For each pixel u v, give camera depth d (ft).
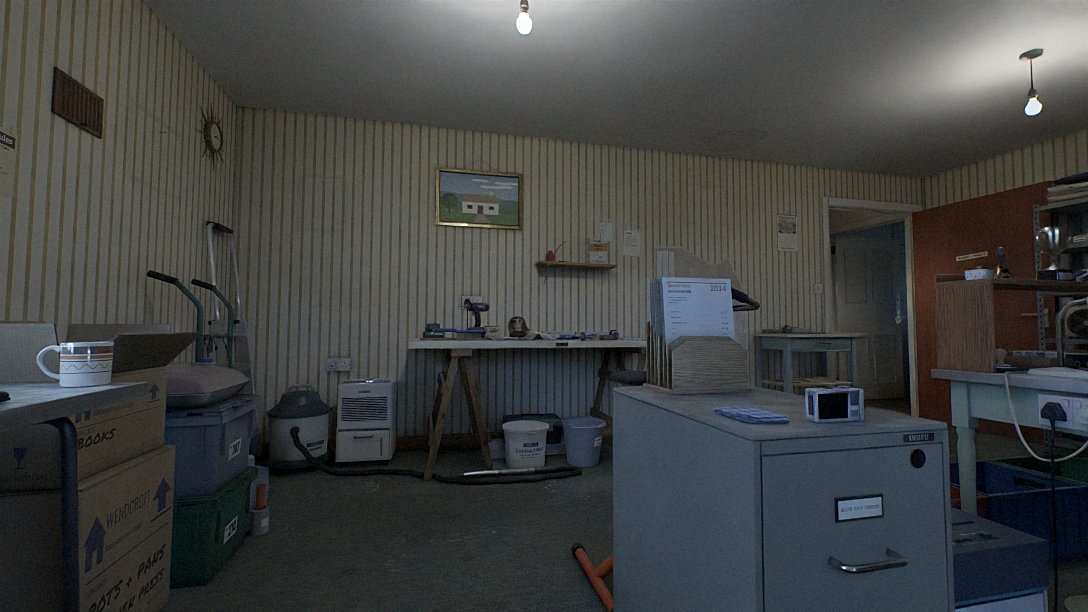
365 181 10.823
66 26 5.494
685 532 3.016
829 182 14.061
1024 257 11.929
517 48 8.088
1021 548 3.208
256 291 10.165
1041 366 4.963
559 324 11.797
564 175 12.017
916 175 14.712
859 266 18.782
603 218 12.224
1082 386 3.992
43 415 2.533
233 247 9.741
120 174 6.477
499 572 5.435
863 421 2.741
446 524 6.743
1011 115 10.542
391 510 7.245
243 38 7.842
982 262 12.842
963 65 8.547
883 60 8.399
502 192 11.566
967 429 4.985
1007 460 7.183
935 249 14.052
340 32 7.669
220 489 5.355
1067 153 11.539
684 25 7.450
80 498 3.552
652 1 6.904
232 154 10.028
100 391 2.965
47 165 5.258
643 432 3.638
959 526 3.495
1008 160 12.726
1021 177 12.437
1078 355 5.126
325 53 8.263
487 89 9.493
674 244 12.692
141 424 4.472
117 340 3.732
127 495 4.111
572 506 7.440
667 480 3.257
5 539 3.422
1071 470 7.348
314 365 10.377
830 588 2.469
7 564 3.417
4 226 4.745
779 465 2.428
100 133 6.023
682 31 7.602
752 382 13.084
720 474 2.662
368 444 9.425
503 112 10.511
